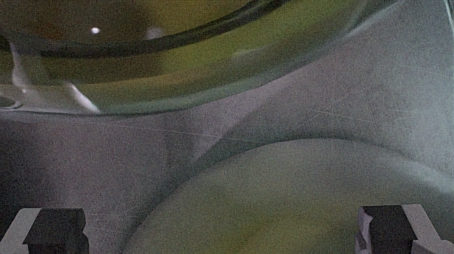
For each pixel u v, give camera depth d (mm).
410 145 421
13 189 387
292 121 405
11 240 131
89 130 387
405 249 132
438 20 406
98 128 387
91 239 401
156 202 402
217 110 396
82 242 147
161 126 393
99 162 392
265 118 402
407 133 419
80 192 394
